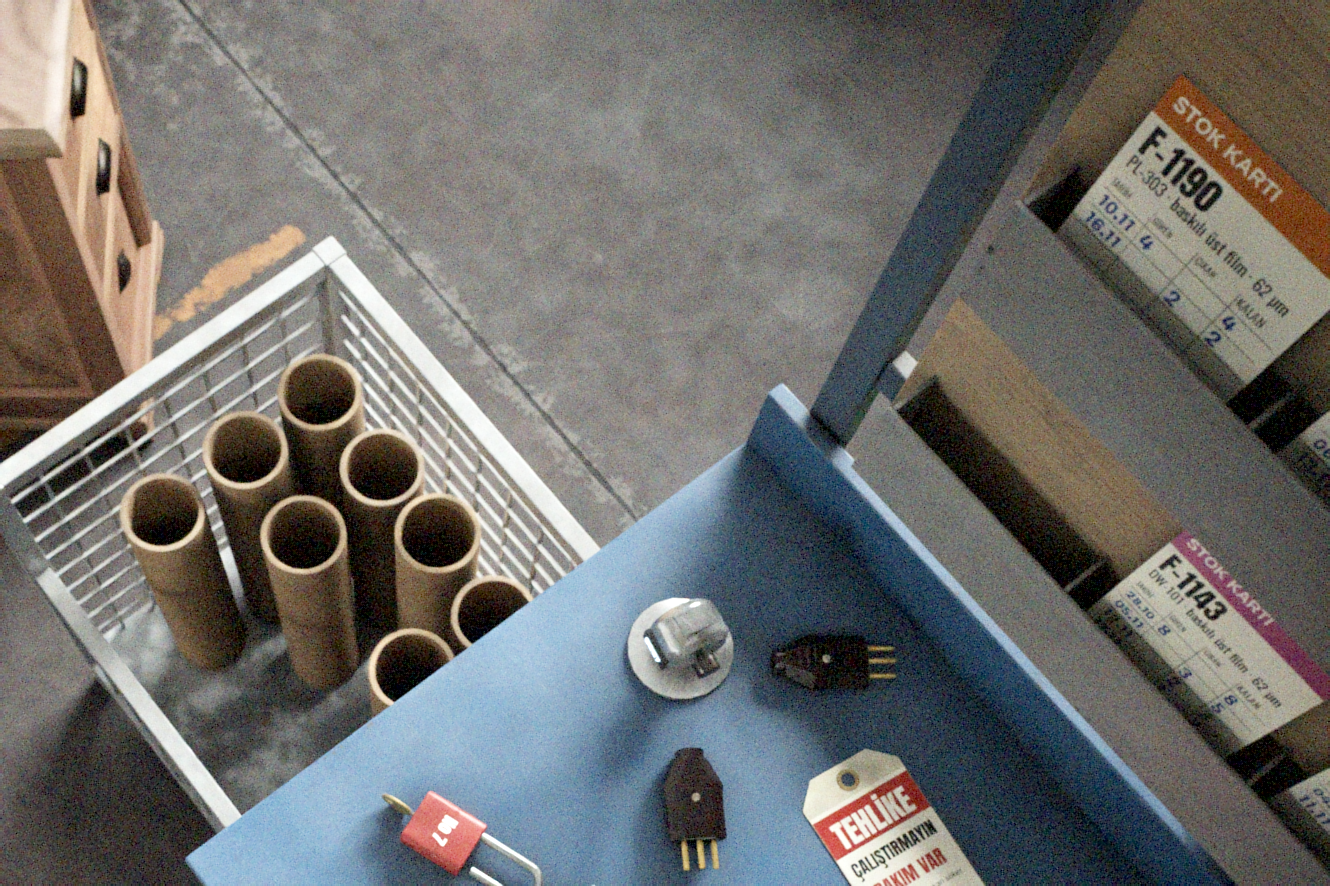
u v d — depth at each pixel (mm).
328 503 1613
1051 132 2301
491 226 2269
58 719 2088
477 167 2294
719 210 2273
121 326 2067
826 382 987
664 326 2227
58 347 1976
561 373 2210
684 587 1066
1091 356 695
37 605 2129
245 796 1947
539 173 2291
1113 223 664
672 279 2246
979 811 1026
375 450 1668
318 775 1035
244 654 1993
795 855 1020
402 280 2249
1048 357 720
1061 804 1027
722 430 2186
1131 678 826
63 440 1514
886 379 933
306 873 1019
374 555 1746
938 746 1037
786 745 1038
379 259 2257
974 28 2347
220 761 1958
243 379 2211
